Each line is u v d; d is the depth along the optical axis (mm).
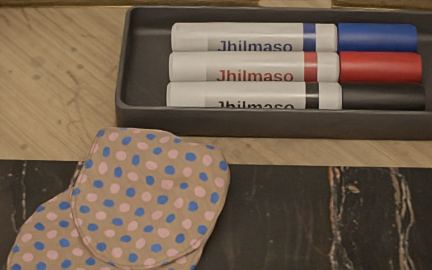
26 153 623
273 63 641
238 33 658
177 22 680
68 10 705
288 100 624
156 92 649
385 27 658
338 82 655
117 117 625
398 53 643
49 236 576
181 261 566
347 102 622
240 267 567
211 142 628
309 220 587
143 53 672
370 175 608
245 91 625
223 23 664
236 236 581
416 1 710
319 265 568
